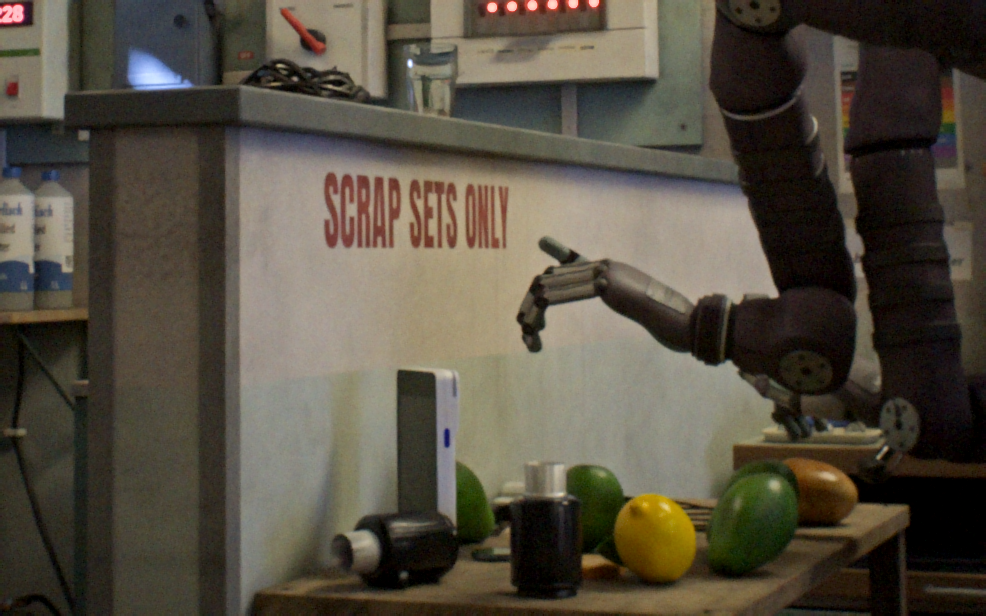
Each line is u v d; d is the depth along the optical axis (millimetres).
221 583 1702
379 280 2005
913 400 1894
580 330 2543
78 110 1769
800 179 1916
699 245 3048
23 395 4147
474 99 3825
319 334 1880
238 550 1721
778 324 1945
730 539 1782
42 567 4104
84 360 4096
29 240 3862
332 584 1770
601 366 2612
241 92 1717
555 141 2423
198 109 1728
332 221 1912
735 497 1802
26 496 4128
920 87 1949
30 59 4020
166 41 3958
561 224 2494
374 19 3840
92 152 1773
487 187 2273
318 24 3855
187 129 1744
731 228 3218
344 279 1933
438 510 1837
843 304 1964
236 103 1716
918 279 1913
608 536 1915
